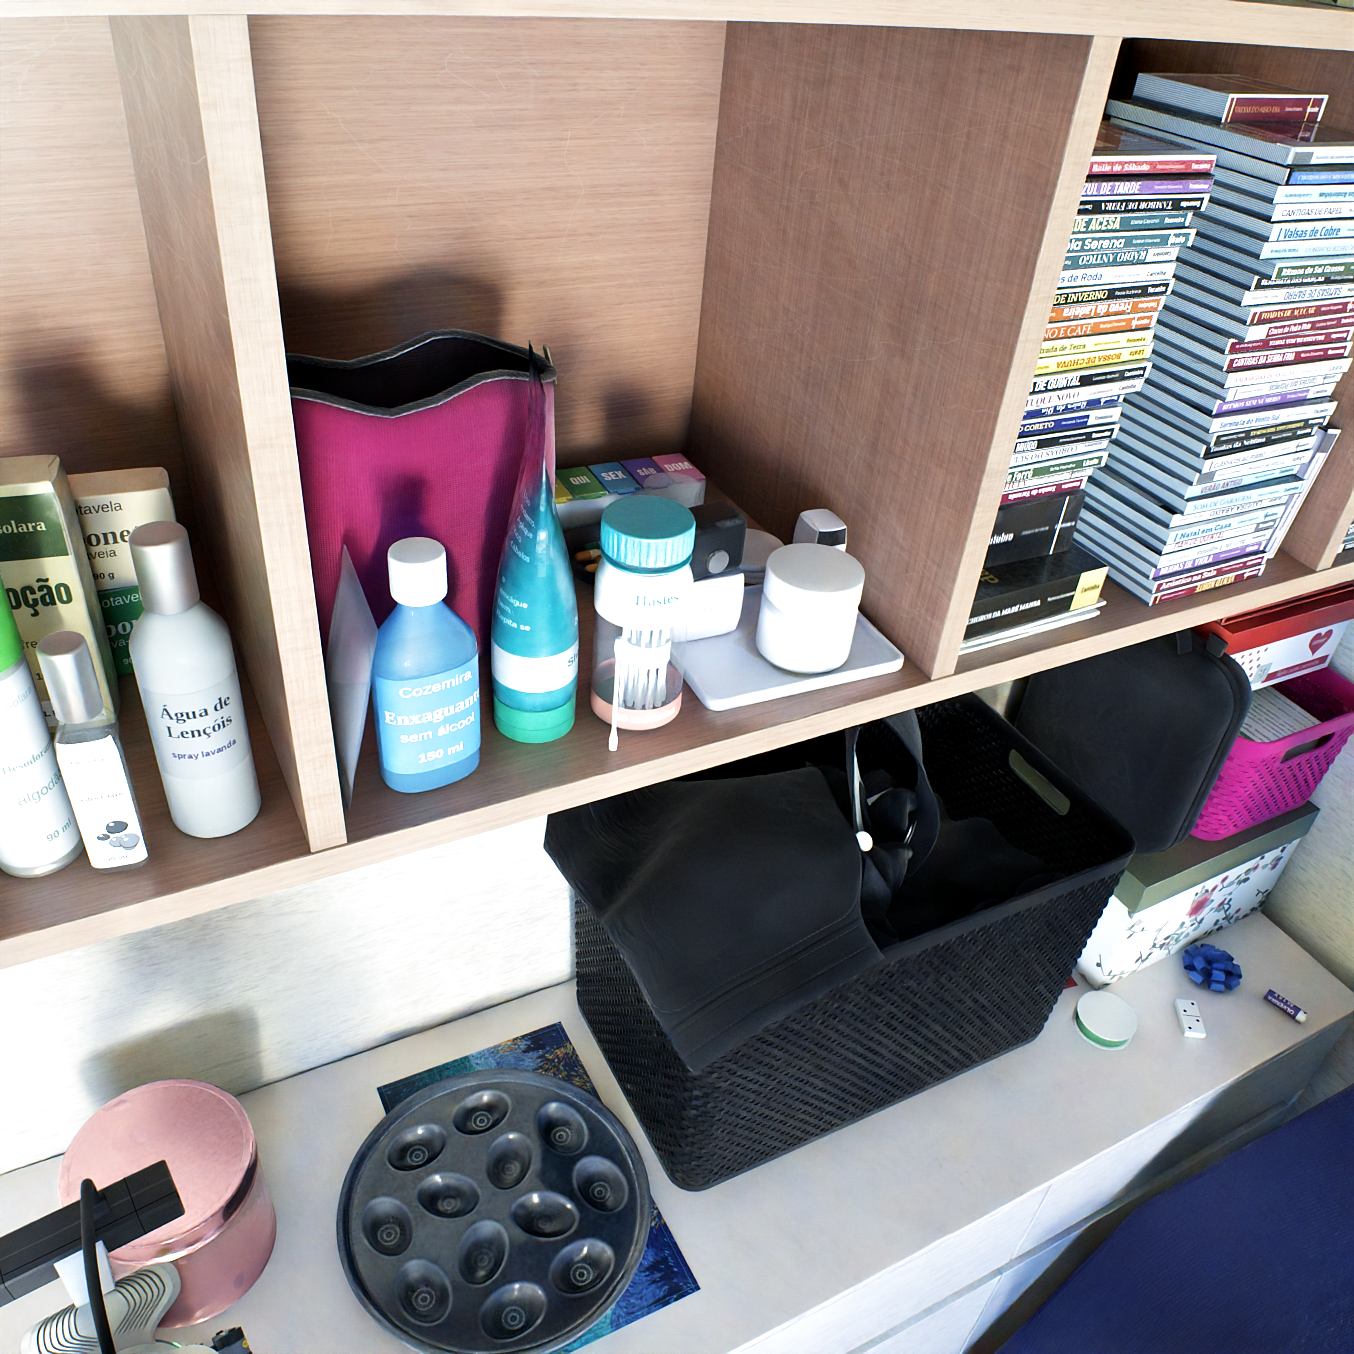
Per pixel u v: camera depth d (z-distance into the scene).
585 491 0.827
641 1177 1.061
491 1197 1.040
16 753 0.491
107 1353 0.593
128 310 0.680
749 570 0.786
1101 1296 1.242
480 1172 1.059
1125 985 1.329
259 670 0.590
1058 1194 1.161
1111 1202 1.320
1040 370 0.666
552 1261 0.996
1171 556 0.791
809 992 0.903
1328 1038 1.338
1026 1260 1.257
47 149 0.614
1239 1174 1.164
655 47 0.738
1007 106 0.554
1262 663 1.226
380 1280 0.970
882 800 1.089
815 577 0.678
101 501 0.593
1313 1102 1.461
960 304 0.616
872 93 0.639
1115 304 0.668
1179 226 0.652
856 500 0.743
